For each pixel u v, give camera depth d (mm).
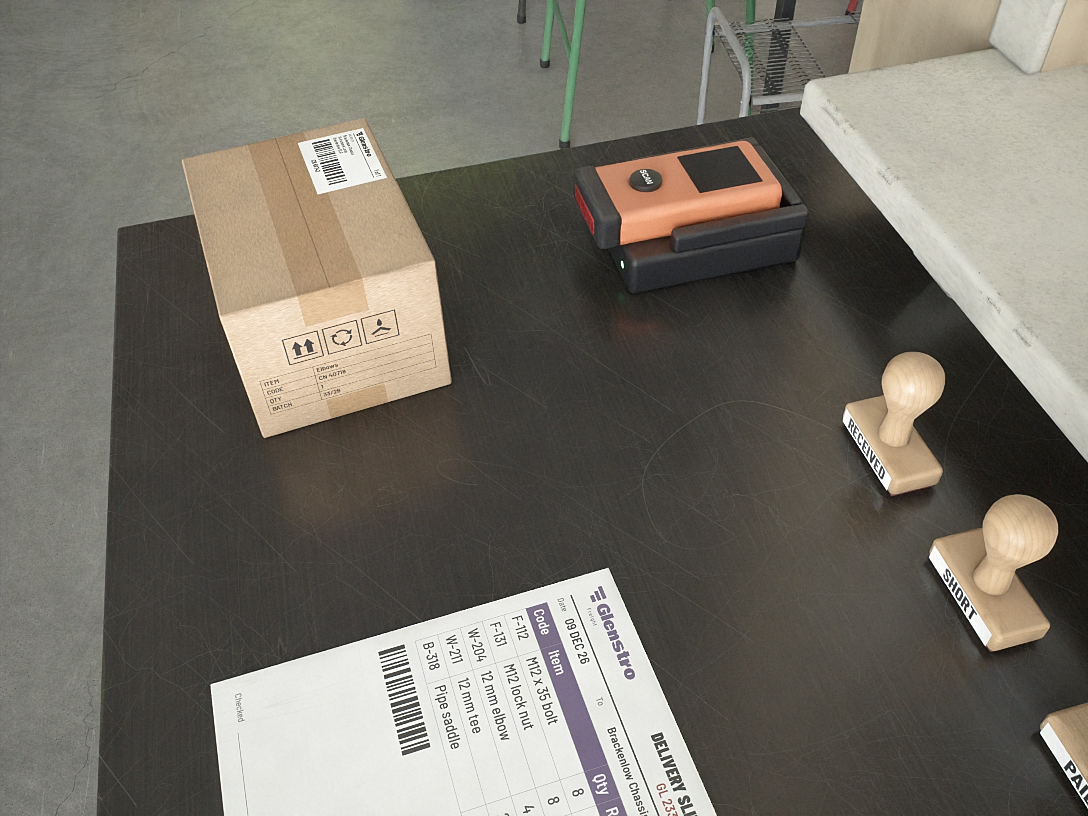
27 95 2676
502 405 616
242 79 2696
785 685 486
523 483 575
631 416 607
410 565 539
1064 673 485
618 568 534
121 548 553
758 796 450
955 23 785
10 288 2138
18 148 2504
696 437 594
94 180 2399
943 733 467
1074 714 454
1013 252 575
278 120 2552
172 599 530
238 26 2899
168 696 493
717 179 671
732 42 1947
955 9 782
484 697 485
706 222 661
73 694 1497
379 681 493
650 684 487
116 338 668
